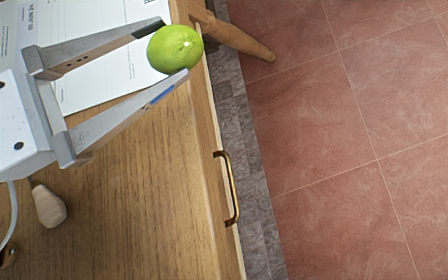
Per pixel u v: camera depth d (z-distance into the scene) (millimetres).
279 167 1028
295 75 1128
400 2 1184
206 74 533
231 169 425
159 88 290
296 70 1134
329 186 993
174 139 367
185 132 368
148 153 364
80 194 356
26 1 454
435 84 1068
